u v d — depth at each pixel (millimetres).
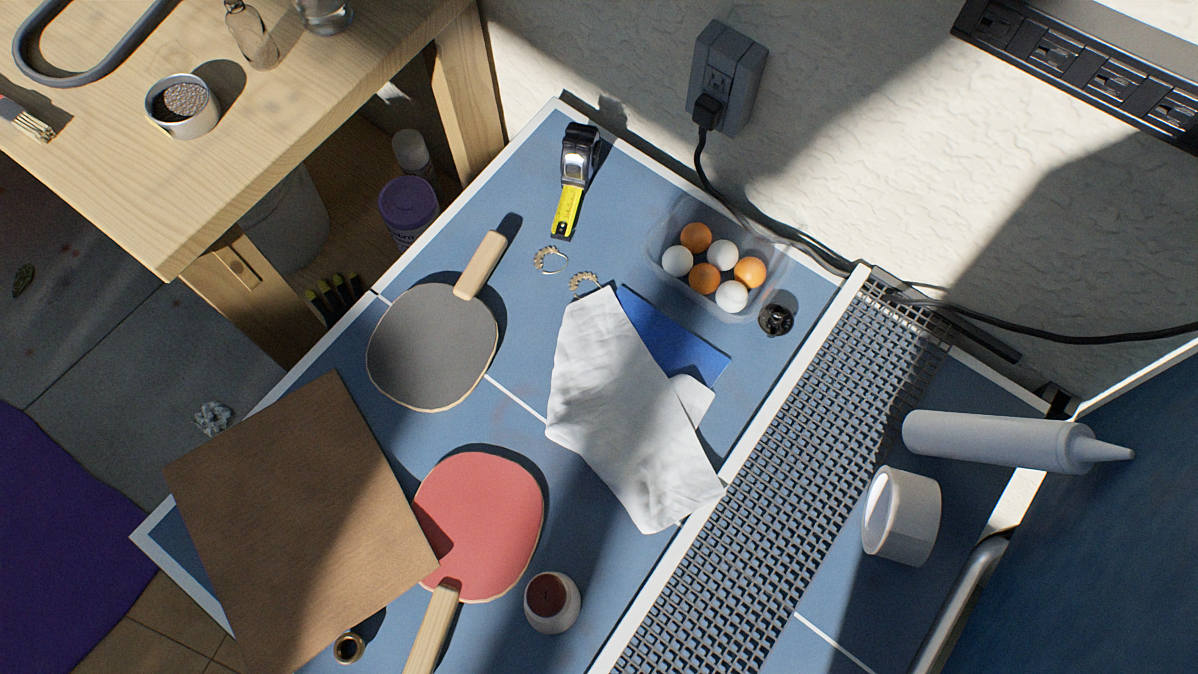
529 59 1135
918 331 958
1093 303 803
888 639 822
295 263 1592
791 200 988
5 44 959
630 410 900
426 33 992
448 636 824
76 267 1853
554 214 1028
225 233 929
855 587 842
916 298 959
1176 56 556
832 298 977
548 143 1072
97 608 1543
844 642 820
